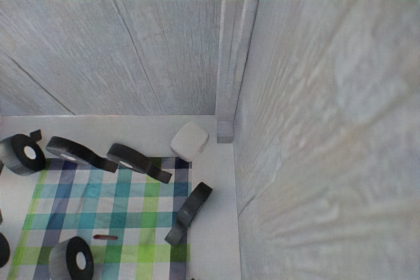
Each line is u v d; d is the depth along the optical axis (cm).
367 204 8.2
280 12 17.6
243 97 35.5
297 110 14.5
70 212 43.8
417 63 6.2
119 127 51.9
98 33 32.6
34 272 39.5
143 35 33.0
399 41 6.8
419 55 6.2
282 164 17.5
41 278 39.2
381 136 7.6
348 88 9.3
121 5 28.8
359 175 8.7
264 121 22.8
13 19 30.3
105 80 41.9
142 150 49.6
